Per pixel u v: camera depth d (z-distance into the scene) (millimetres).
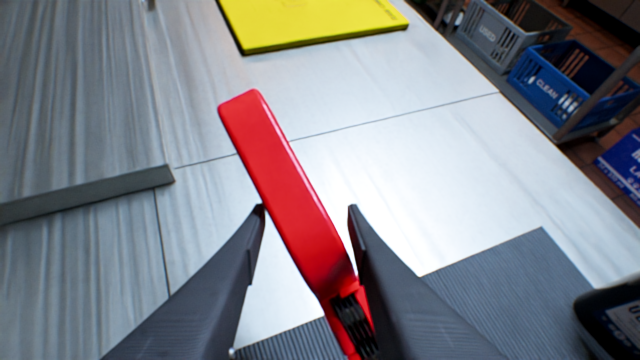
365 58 492
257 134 136
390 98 442
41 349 241
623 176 1528
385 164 373
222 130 384
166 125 381
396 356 70
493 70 1770
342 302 154
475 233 329
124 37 422
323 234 126
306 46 498
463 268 303
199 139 373
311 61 476
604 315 257
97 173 298
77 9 453
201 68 447
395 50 511
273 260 296
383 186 355
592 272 314
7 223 296
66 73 374
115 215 310
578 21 2558
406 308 79
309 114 411
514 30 1597
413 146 393
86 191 299
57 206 300
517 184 371
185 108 400
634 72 2186
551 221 345
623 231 345
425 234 324
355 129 402
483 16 1740
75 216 306
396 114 424
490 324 275
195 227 309
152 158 312
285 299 277
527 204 356
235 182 342
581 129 1543
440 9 1906
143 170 306
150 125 337
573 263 315
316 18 521
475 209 347
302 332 261
